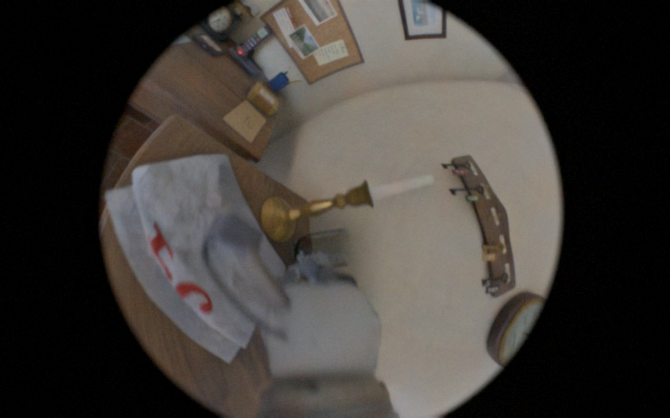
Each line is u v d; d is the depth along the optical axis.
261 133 0.328
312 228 0.392
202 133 0.110
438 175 0.264
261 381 0.070
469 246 0.181
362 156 0.393
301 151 0.560
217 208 0.125
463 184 0.219
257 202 0.213
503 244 0.116
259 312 0.134
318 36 0.208
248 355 0.088
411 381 0.101
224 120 0.197
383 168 0.347
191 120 0.142
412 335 0.173
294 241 0.289
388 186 0.165
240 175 0.185
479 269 0.149
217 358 0.051
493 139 0.169
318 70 0.379
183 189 0.080
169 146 0.065
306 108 0.604
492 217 0.139
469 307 0.130
